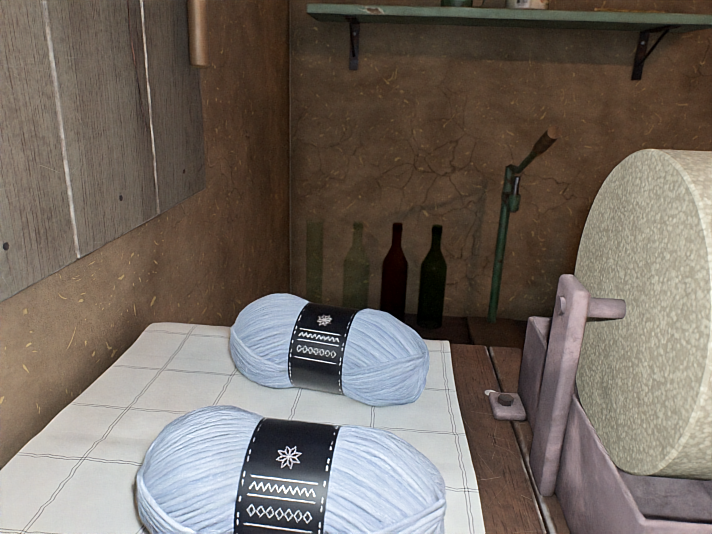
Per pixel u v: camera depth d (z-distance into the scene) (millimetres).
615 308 385
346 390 508
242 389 553
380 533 308
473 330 1566
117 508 397
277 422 358
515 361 631
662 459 323
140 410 511
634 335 369
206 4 688
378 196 1634
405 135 1572
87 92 509
